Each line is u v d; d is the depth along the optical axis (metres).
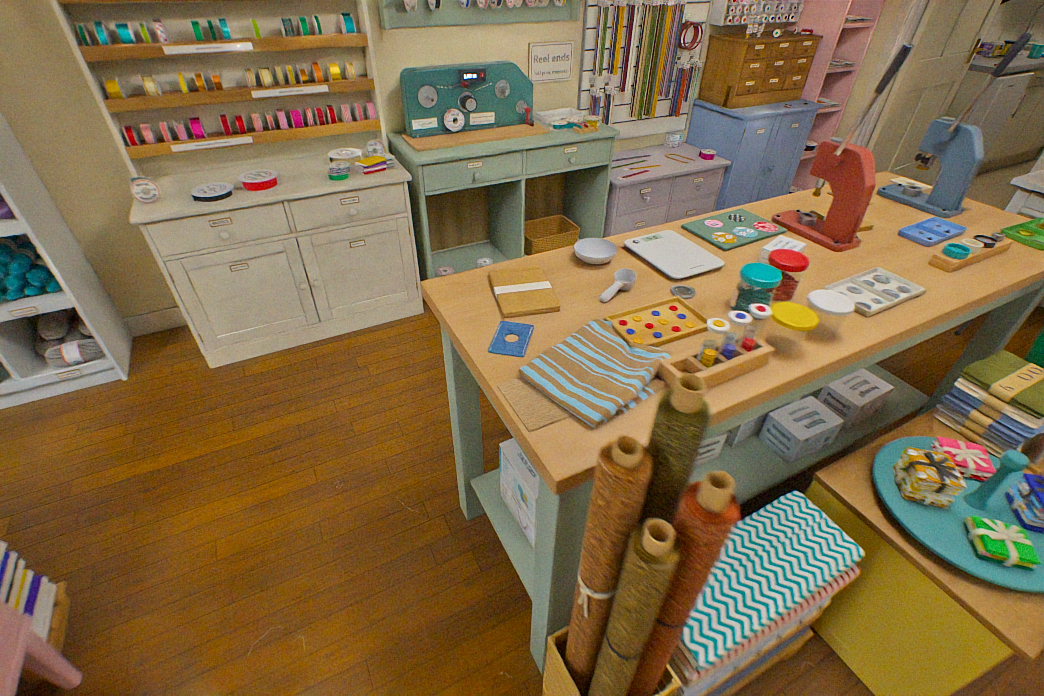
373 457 1.923
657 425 0.649
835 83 3.406
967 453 1.231
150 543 1.636
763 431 1.705
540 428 0.848
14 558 1.303
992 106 3.790
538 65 2.659
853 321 1.106
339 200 2.155
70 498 1.764
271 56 2.118
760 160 3.240
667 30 2.783
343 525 1.696
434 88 2.308
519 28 2.524
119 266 2.300
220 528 1.681
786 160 3.357
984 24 3.426
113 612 1.467
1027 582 1.024
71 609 1.472
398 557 1.610
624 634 0.741
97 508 1.734
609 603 0.827
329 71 2.169
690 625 0.999
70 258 2.049
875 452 1.332
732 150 3.111
